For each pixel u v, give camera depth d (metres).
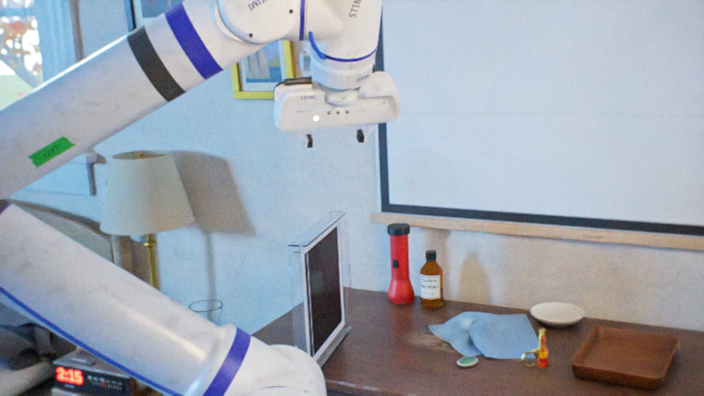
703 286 1.697
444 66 1.833
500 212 1.845
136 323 1.231
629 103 1.671
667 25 1.609
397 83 1.893
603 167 1.722
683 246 1.675
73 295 1.210
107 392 1.964
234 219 2.207
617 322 1.754
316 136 2.038
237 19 1.013
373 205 2.006
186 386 1.251
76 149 1.059
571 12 1.685
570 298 1.831
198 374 1.247
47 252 1.213
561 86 1.726
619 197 1.720
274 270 2.182
